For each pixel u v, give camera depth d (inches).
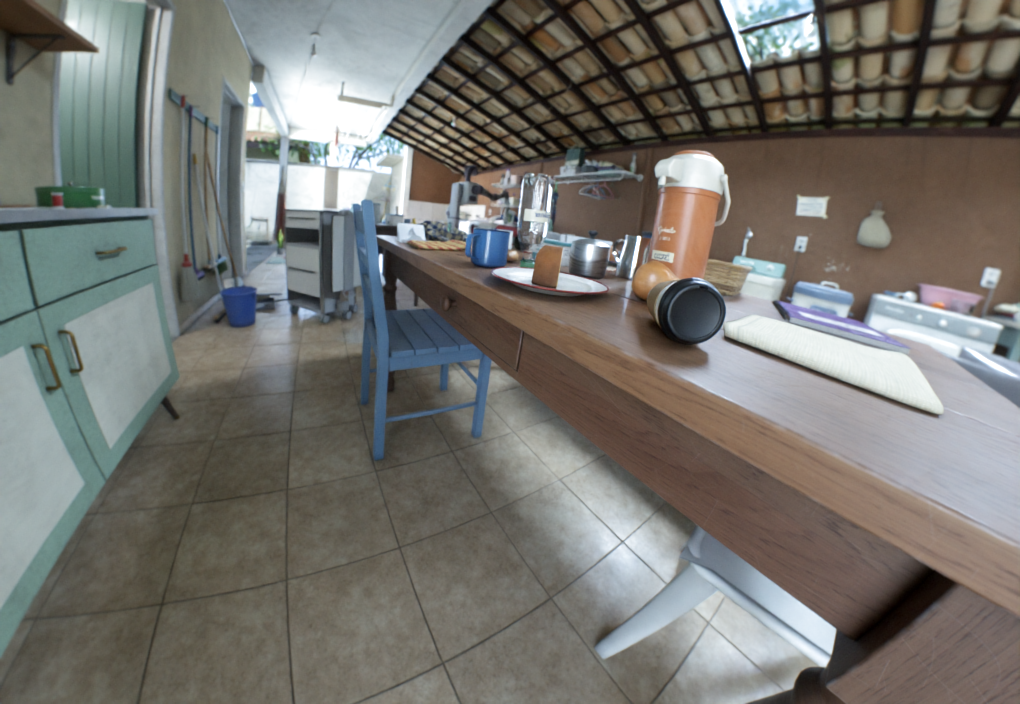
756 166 79.01
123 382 22.90
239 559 20.35
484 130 175.58
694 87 82.19
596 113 113.80
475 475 37.14
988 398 5.12
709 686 12.80
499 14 81.57
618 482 36.71
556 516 31.25
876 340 11.63
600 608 20.47
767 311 18.97
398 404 51.15
